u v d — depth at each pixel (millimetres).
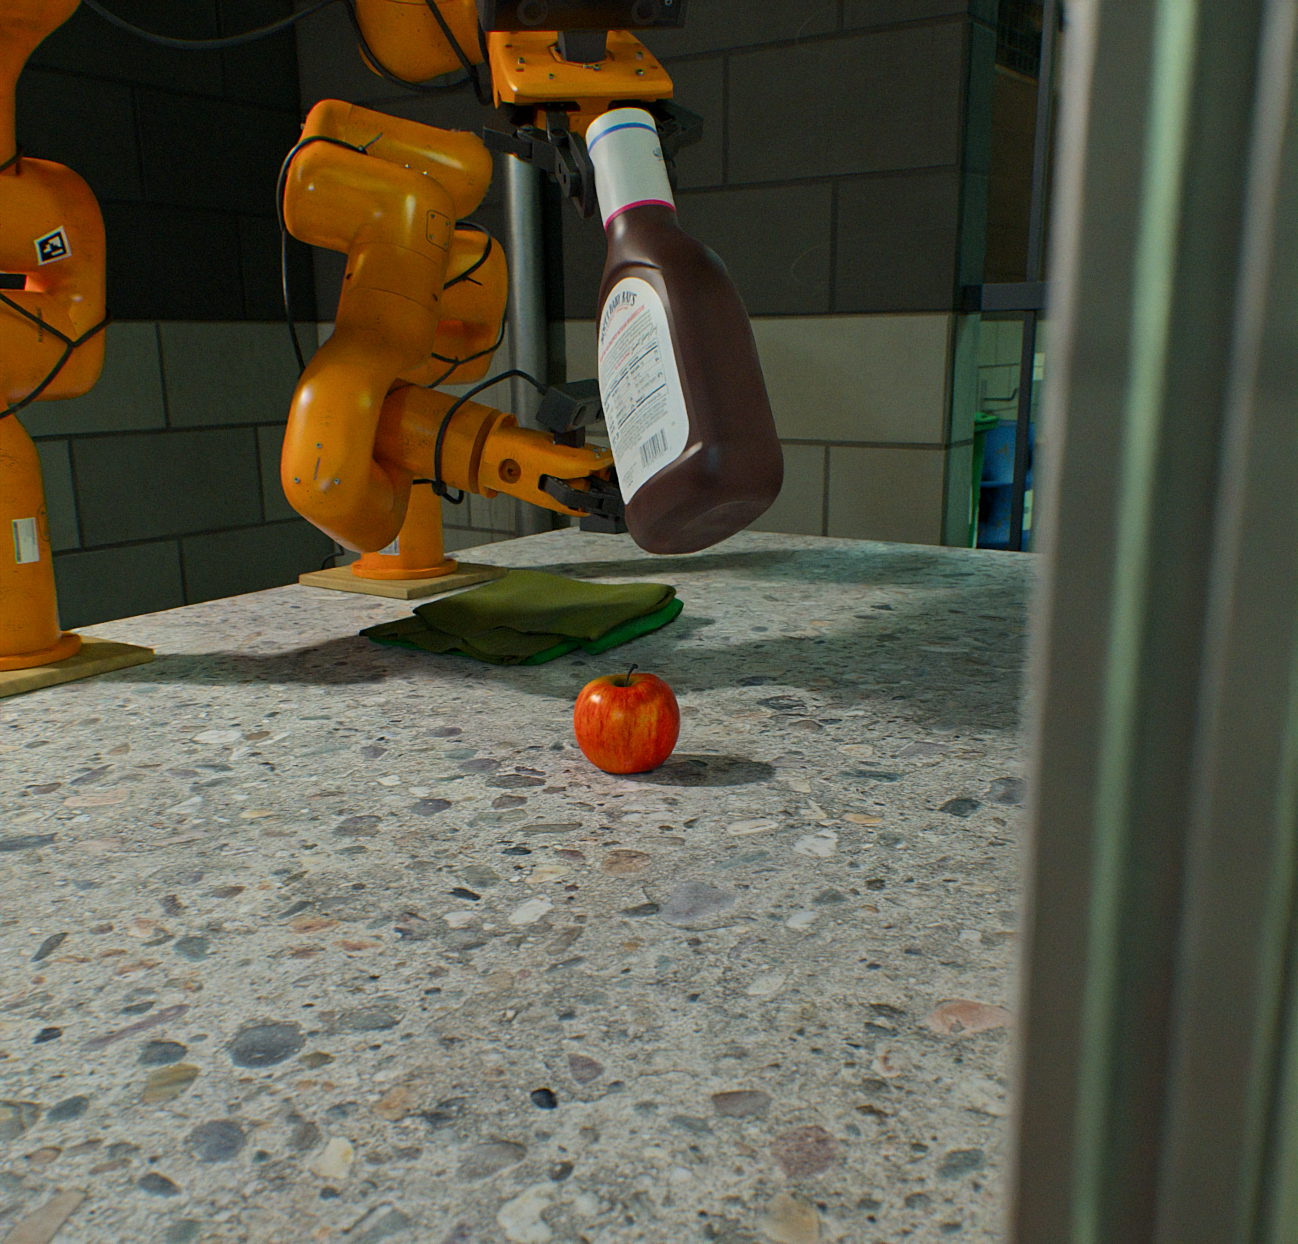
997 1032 564
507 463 1087
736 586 1548
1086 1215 110
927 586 1534
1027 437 2009
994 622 1342
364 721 1021
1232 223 93
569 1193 463
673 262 675
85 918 685
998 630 1306
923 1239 438
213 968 629
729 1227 445
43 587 1163
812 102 2041
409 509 1535
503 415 1107
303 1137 497
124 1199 464
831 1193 461
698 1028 568
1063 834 104
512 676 1150
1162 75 89
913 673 1147
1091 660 100
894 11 1942
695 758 923
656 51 2178
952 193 1944
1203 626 99
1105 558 98
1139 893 106
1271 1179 101
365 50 905
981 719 1010
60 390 1176
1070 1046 107
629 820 807
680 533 695
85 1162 485
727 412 650
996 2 1966
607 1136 494
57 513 2339
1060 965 106
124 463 2433
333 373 1069
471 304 1443
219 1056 553
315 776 896
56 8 1029
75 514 2366
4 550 1129
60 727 1016
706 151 2161
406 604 1462
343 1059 549
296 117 2656
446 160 1229
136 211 2394
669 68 2170
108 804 849
